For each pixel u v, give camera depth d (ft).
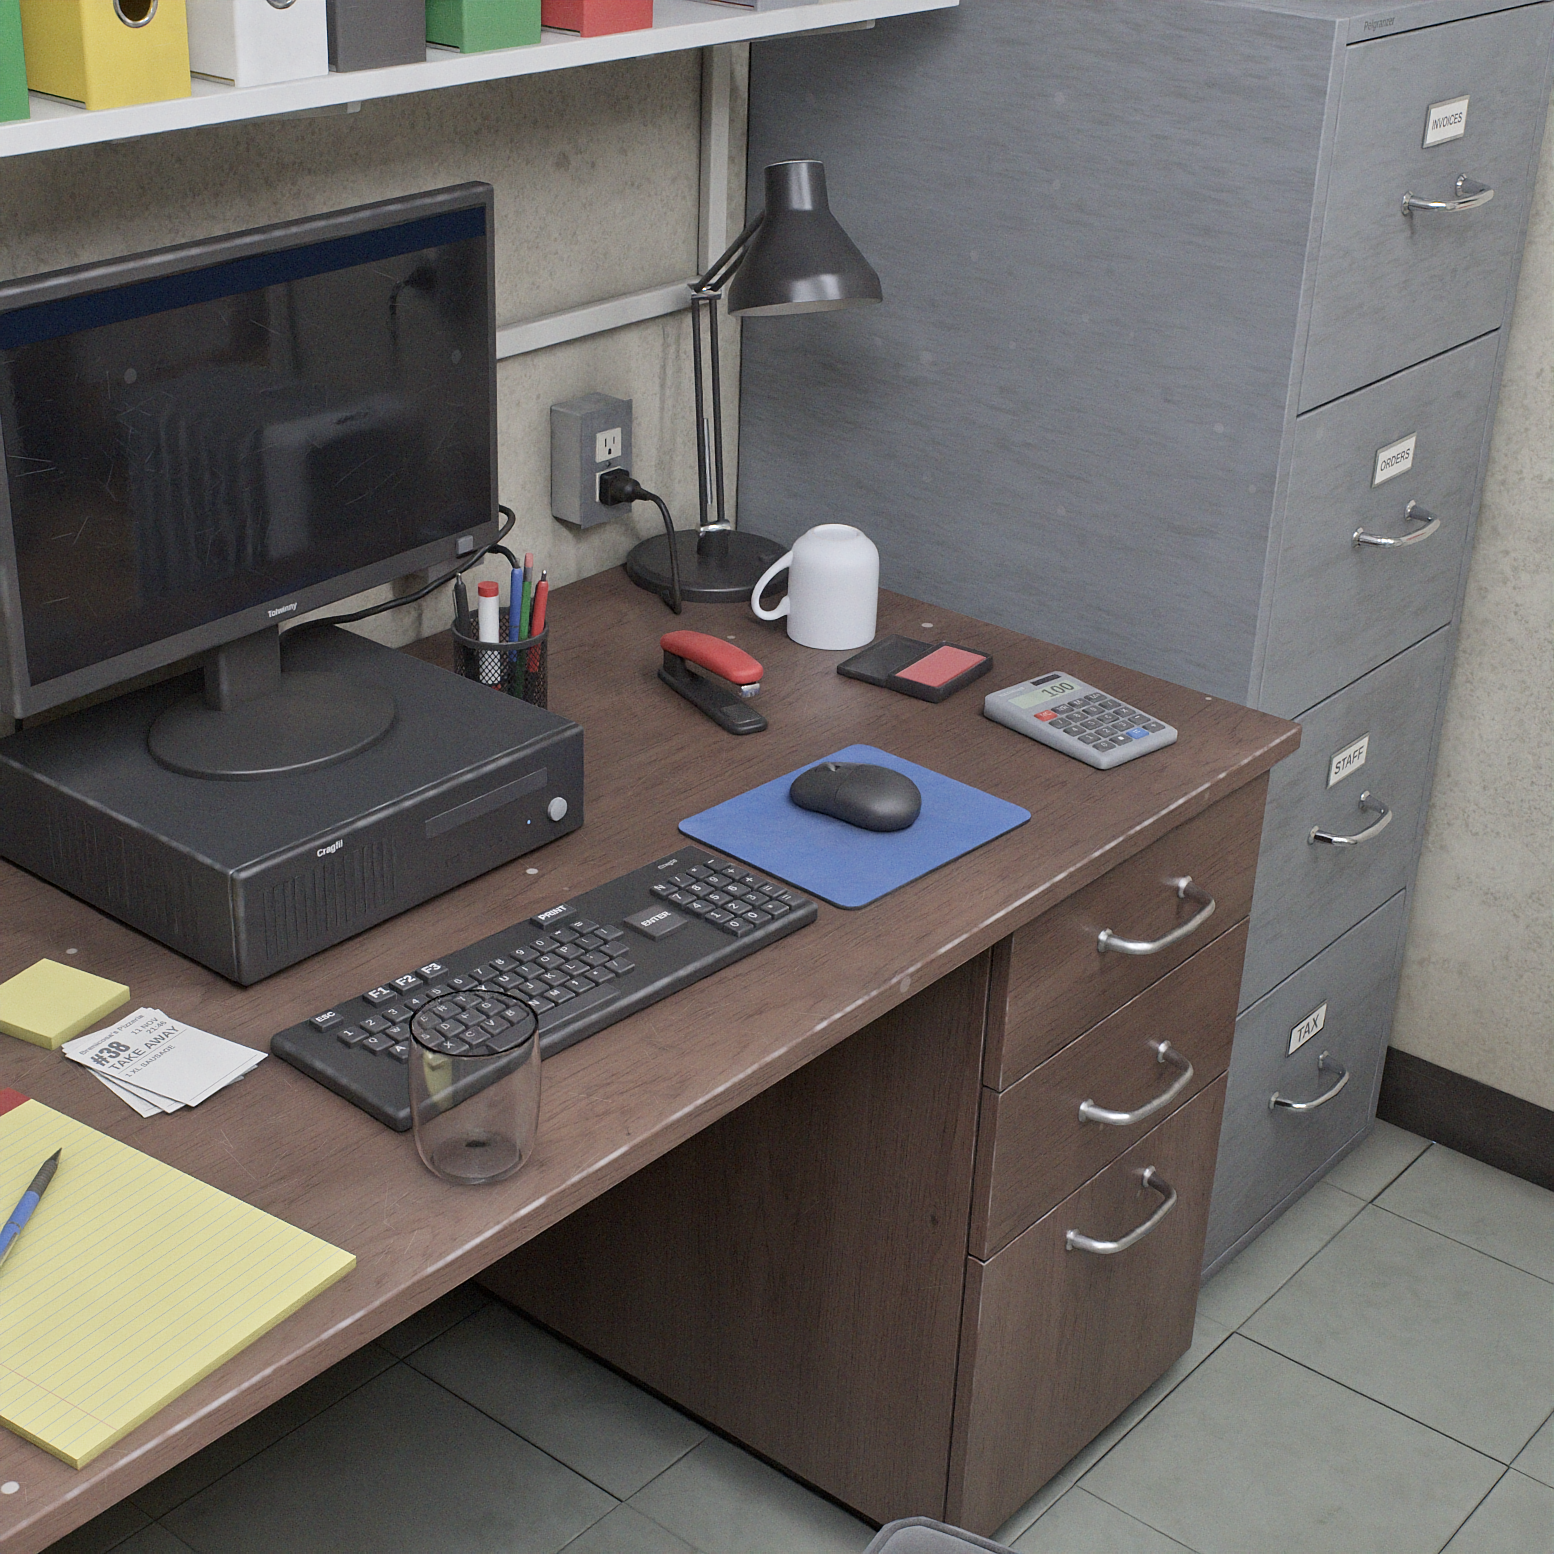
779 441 8.206
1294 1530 7.458
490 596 6.568
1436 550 8.131
